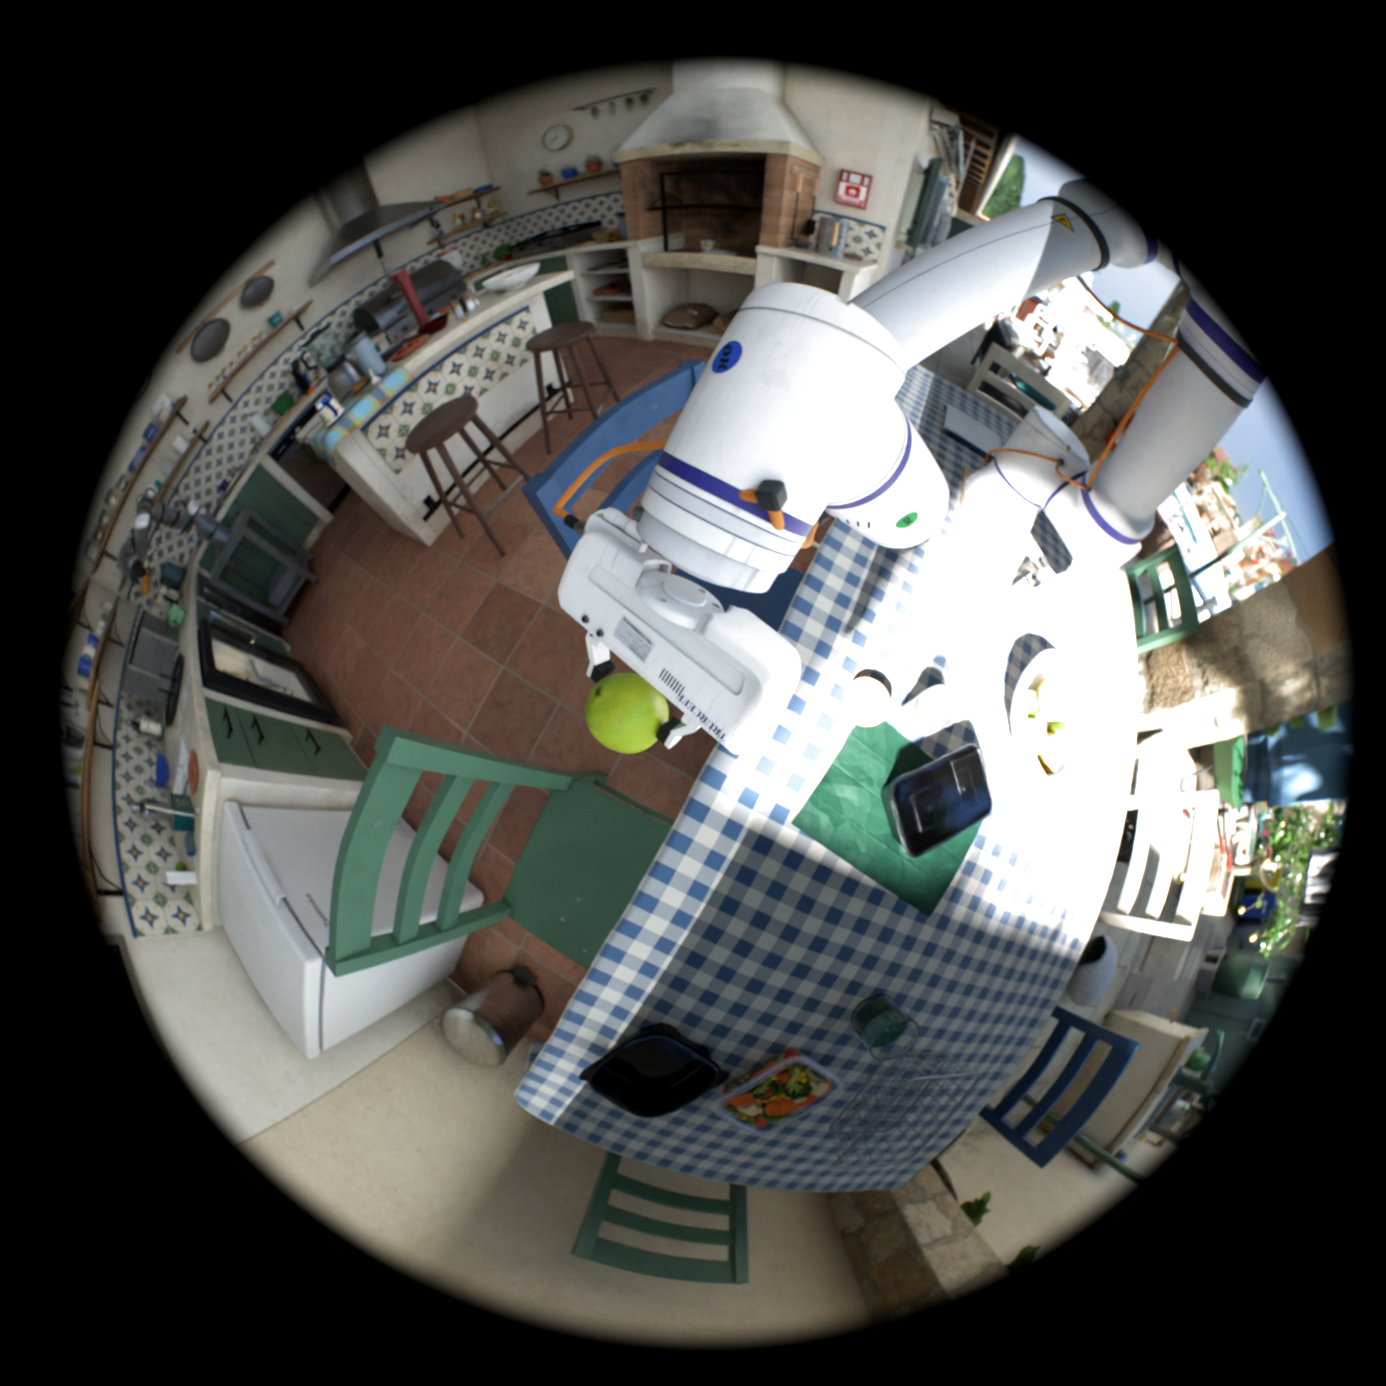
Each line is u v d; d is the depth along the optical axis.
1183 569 0.453
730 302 1.788
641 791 1.229
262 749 0.599
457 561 1.452
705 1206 0.301
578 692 1.305
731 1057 0.401
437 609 1.392
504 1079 0.698
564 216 0.995
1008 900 0.450
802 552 1.447
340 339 0.830
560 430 1.658
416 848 0.410
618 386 1.766
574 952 0.697
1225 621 0.295
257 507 0.915
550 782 0.697
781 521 0.162
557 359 1.207
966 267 0.093
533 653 1.339
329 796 0.809
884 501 0.200
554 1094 0.366
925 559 0.593
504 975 1.002
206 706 0.410
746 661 0.207
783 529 0.172
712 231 1.120
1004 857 0.469
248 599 0.994
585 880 0.739
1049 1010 0.369
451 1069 0.603
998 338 1.397
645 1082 0.384
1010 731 0.519
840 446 0.144
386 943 0.352
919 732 0.519
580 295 1.578
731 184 0.668
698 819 0.486
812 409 0.127
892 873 0.471
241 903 0.301
